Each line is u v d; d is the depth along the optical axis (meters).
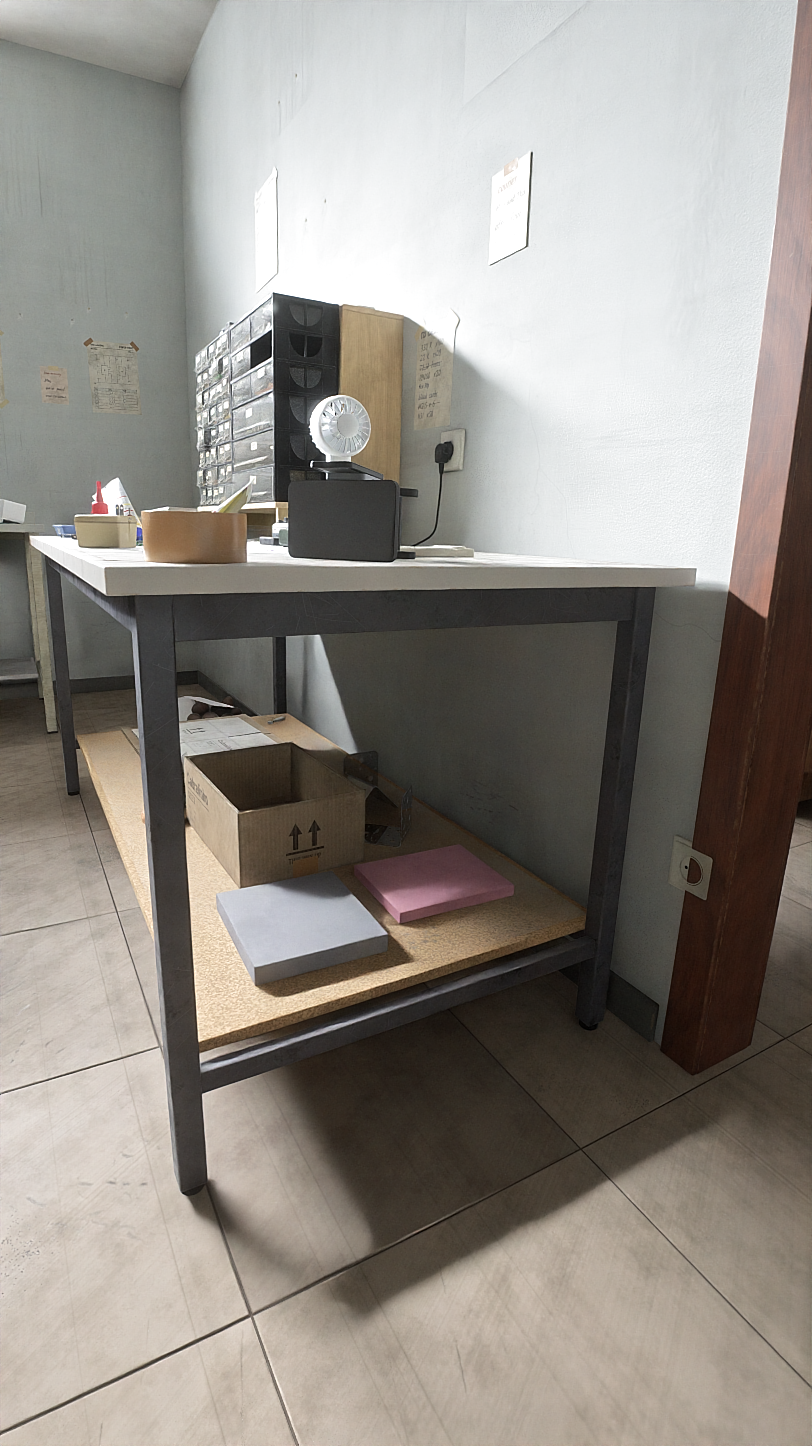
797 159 0.780
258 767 1.523
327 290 1.894
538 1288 0.745
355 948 1.007
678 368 0.967
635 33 0.959
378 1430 0.615
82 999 1.191
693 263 0.927
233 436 1.761
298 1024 1.152
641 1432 0.616
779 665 0.913
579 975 1.152
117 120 2.875
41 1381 0.640
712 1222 0.823
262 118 2.177
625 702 1.007
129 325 3.089
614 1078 1.052
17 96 2.692
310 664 2.269
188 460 3.348
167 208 3.047
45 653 2.619
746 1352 0.682
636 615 0.974
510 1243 0.795
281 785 1.562
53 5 2.443
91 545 1.046
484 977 1.011
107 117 2.856
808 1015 1.200
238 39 2.296
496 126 1.235
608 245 1.048
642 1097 1.016
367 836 1.418
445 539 1.519
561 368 1.164
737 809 0.946
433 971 0.999
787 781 0.988
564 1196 0.856
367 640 1.895
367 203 1.661
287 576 0.675
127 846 1.347
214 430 1.896
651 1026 1.121
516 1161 0.905
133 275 3.048
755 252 0.850
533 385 1.227
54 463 3.077
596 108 1.036
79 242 2.920
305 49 1.866
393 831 1.445
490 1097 1.011
